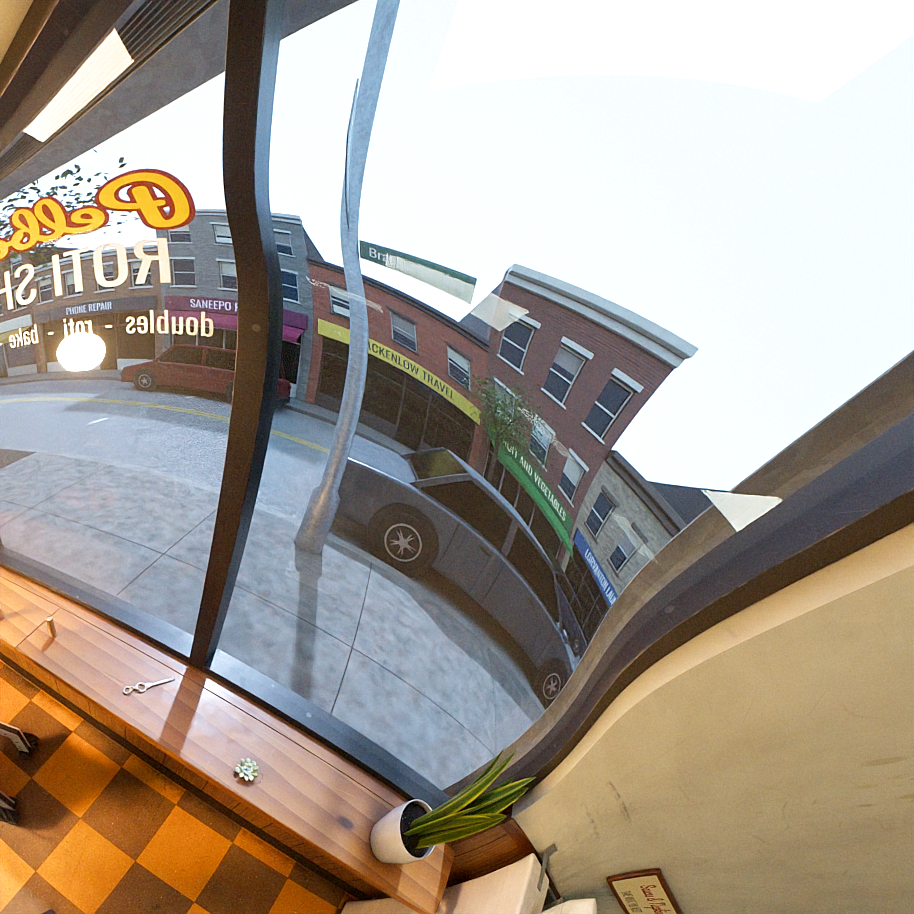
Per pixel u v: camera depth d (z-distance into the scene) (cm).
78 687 85.5
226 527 52.5
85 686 85.6
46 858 133.2
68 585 104.1
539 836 22.4
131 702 82.4
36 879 128.4
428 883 50.2
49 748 161.0
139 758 156.1
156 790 147.4
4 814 134.2
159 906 120.5
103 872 129.3
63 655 91.4
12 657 174.0
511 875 27.9
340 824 62.4
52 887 126.5
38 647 93.4
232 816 134.3
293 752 72.7
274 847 129.2
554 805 17.4
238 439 39.3
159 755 137.9
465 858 50.3
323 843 60.8
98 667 88.6
